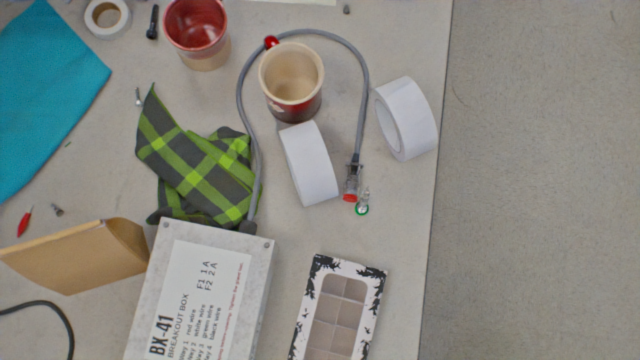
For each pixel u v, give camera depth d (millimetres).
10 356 842
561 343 1736
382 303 864
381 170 906
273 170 904
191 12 913
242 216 868
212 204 874
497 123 1877
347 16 959
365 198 805
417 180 903
